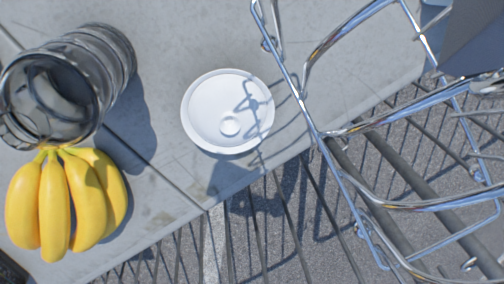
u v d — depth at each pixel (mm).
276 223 1554
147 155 362
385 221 662
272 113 305
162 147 359
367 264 1924
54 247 306
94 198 316
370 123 71
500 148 1530
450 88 56
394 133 1344
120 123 334
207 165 384
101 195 324
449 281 69
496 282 59
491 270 459
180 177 388
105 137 340
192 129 306
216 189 409
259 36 305
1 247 411
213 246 1578
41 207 283
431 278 74
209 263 1654
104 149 348
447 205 62
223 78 277
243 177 404
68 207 302
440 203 63
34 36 267
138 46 291
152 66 305
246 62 318
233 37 301
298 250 765
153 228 432
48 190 282
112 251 447
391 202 78
